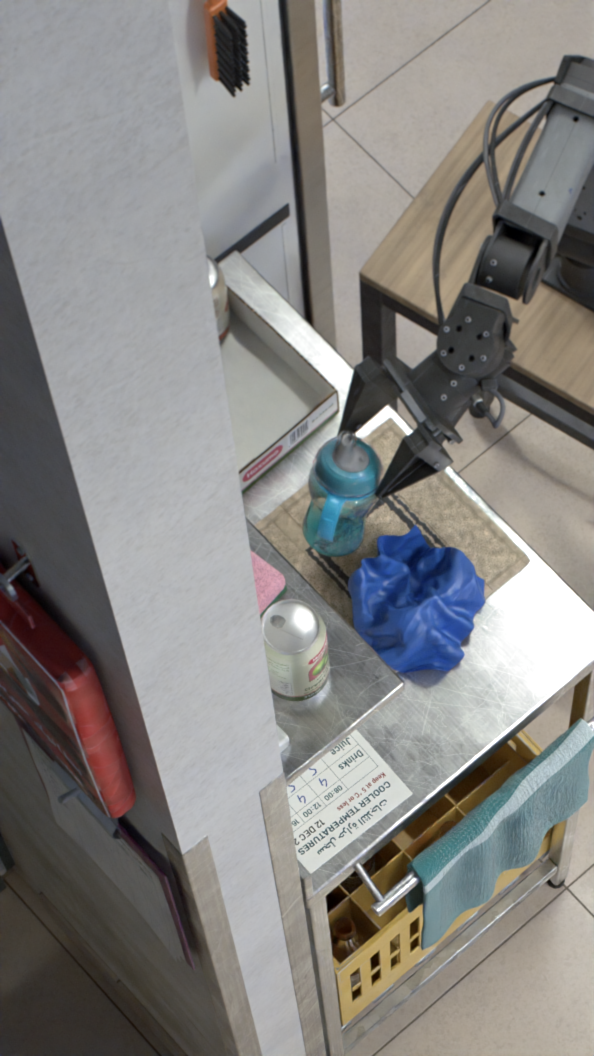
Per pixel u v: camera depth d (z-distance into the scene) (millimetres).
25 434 1569
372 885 2729
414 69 4004
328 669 2376
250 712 2081
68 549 1708
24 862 3410
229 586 1845
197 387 1566
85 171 1291
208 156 2793
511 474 3792
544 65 4009
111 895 2871
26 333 1390
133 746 2047
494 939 3572
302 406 2856
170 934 2557
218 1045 3045
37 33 1174
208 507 1713
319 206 3071
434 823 3353
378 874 3338
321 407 2811
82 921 3330
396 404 3365
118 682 1902
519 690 2759
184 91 2659
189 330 1502
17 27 1160
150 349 1485
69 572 1761
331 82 2901
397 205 3929
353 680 2405
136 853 2368
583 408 3003
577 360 3007
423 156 3956
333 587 2789
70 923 3479
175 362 1520
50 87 1214
